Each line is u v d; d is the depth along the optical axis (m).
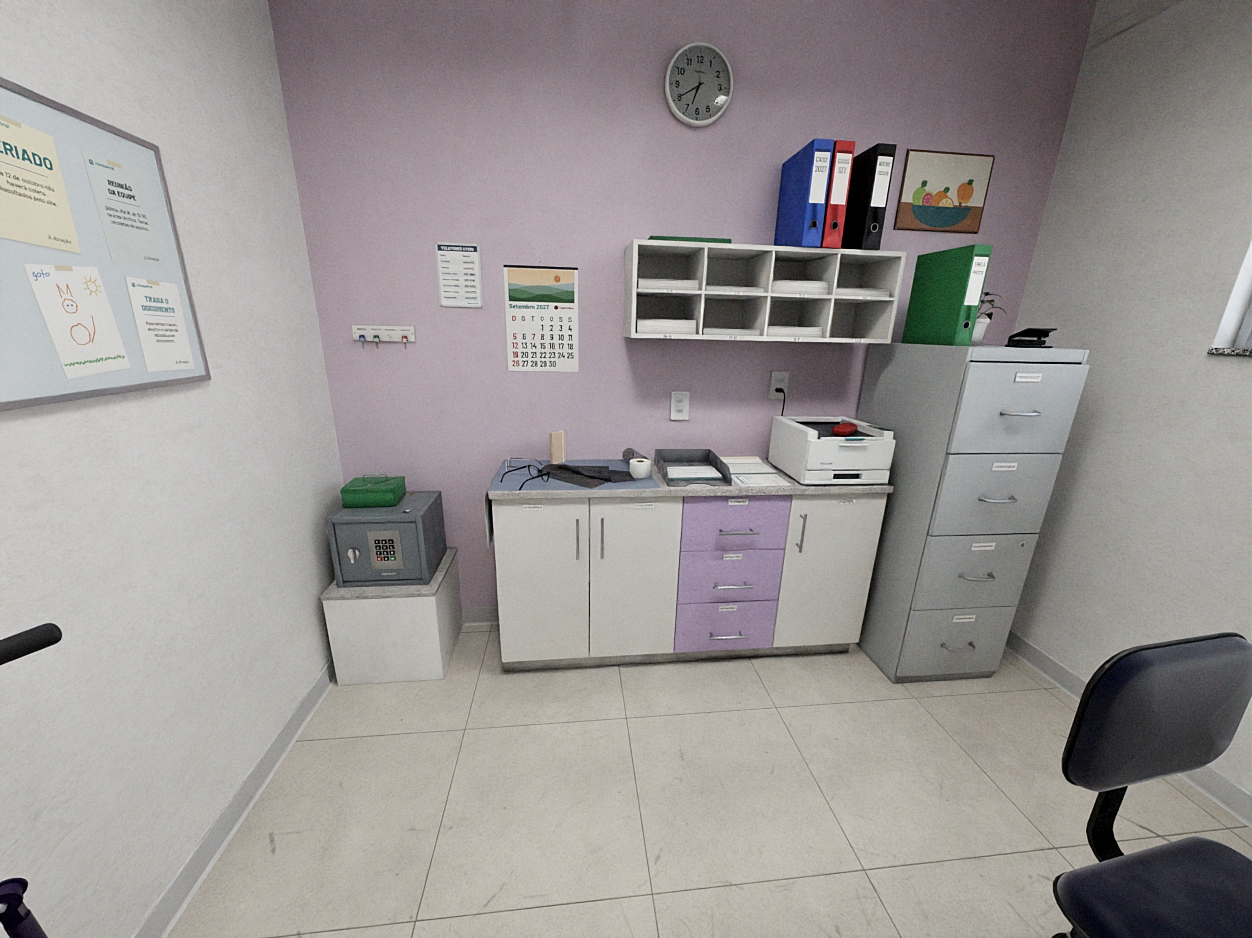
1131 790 1.598
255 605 1.523
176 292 1.213
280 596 1.654
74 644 0.968
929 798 1.552
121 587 1.070
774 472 2.067
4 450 0.851
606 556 1.901
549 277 1.968
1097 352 1.915
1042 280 2.133
